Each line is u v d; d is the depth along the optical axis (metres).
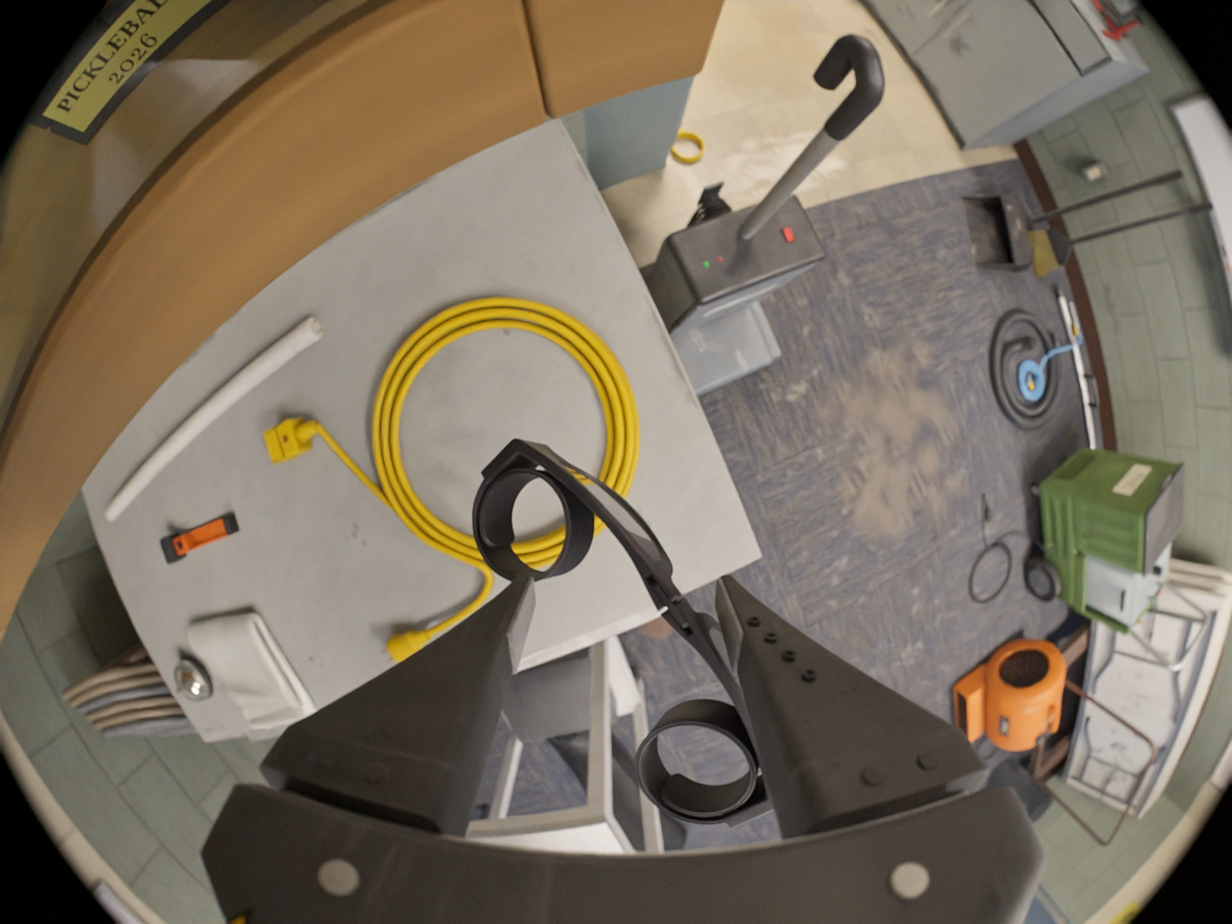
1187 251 0.658
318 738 0.065
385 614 0.492
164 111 0.059
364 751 0.065
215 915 0.451
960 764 0.057
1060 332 1.403
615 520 0.136
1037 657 1.365
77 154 0.055
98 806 0.356
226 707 0.509
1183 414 0.924
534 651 0.503
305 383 0.454
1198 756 0.660
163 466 0.443
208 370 0.444
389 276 0.443
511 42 0.053
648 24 0.059
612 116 0.888
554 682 1.155
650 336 0.463
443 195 0.434
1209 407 0.766
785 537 1.459
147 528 0.466
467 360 0.459
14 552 0.065
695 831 1.637
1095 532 1.084
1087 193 1.032
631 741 1.546
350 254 0.437
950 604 1.531
